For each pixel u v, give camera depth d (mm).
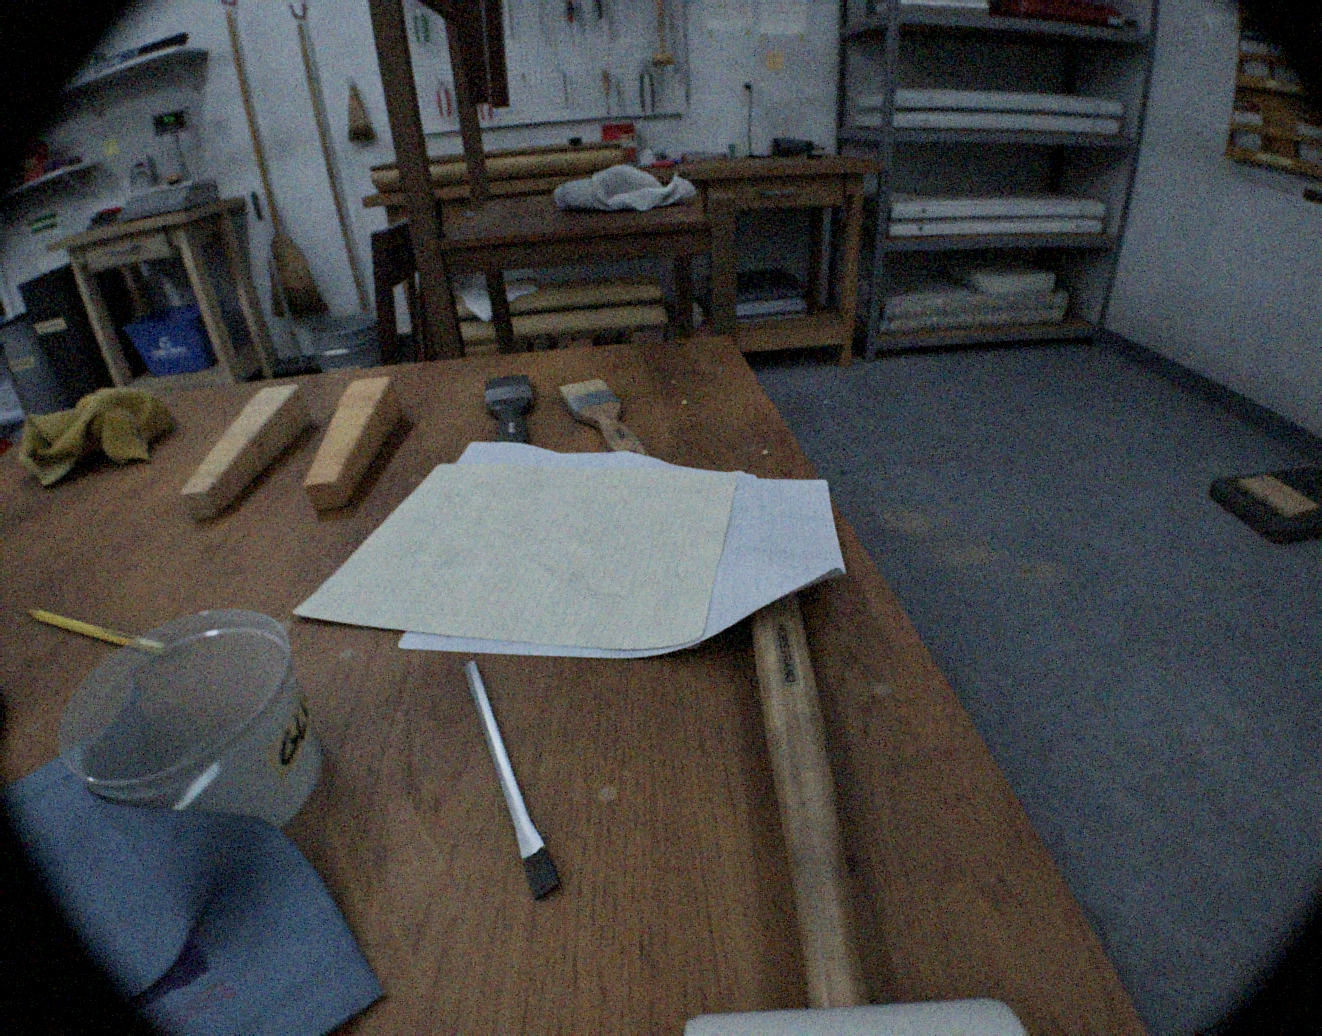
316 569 469
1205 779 1080
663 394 731
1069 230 2845
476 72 853
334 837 285
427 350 1176
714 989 228
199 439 693
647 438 635
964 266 3172
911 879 261
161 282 2915
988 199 2796
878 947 238
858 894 257
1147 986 800
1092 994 213
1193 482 1968
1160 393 2590
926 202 2728
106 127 2508
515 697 358
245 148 2690
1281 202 1995
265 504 557
